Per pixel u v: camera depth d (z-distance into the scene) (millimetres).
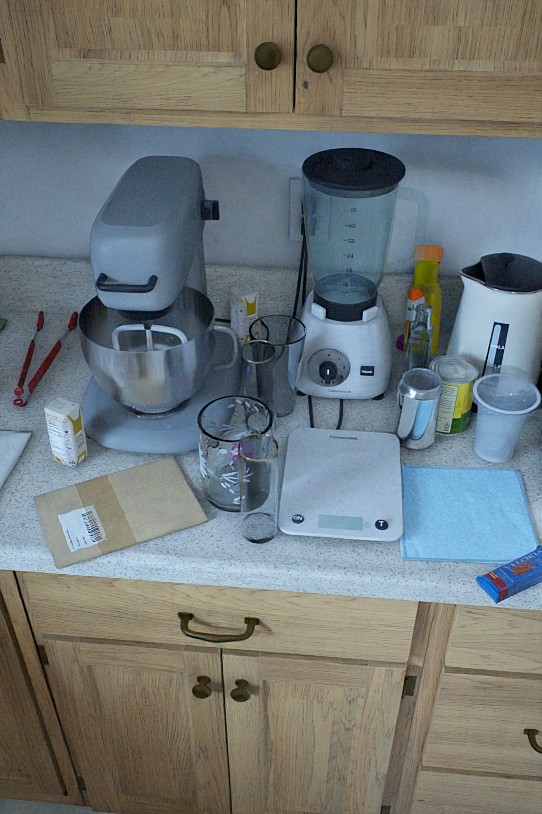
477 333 1228
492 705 1207
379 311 1275
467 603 1024
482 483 1152
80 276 1490
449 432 1237
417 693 1243
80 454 1173
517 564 1004
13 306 1537
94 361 1123
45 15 924
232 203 1393
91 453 1206
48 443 1224
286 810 1496
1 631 1237
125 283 1051
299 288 1388
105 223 1038
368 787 1398
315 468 1152
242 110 969
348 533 1053
